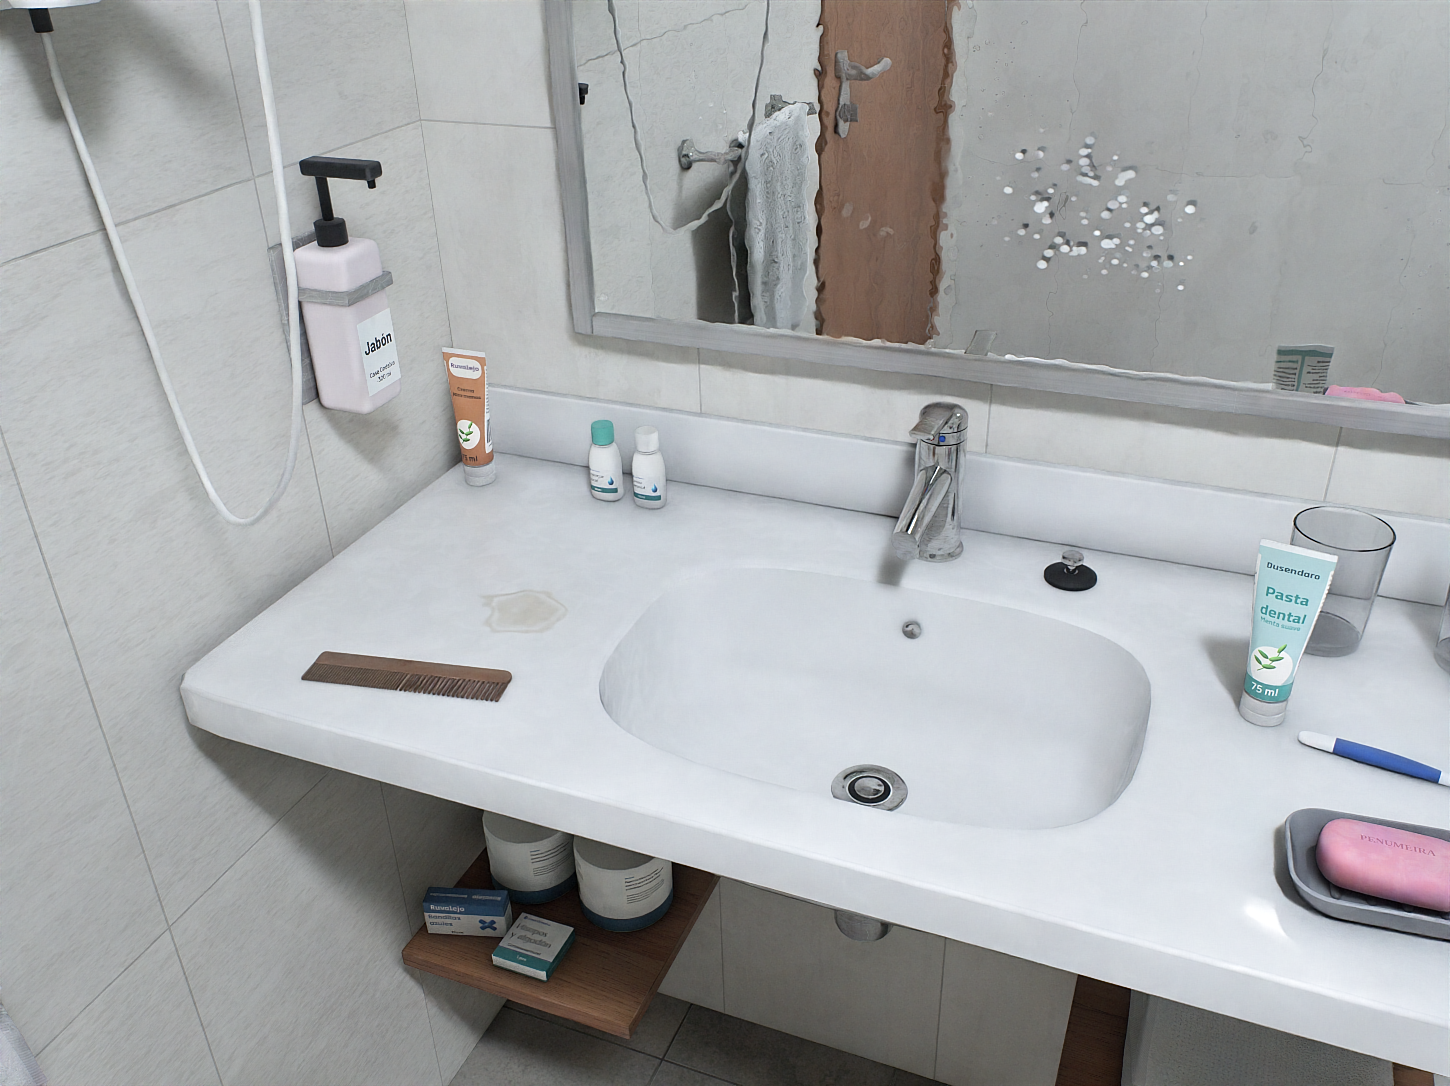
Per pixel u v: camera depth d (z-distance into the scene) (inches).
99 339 38.10
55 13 34.97
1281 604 36.65
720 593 47.86
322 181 43.63
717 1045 68.22
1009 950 32.89
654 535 49.59
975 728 46.34
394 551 49.04
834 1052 67.63
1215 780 36.22
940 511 46.31
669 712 46.51
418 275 52.34
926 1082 65.89
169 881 44.71
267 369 44.99
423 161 51.38
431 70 49.49
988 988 61.39
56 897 40.14
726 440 51.58
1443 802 35.18
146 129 38.43
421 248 52.22
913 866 33.56
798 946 65.17
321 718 39.89
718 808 35.74
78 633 39.20
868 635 47.39
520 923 58.36
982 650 45.77
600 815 36.51
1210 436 44.55
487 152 50.25
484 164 50.56
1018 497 47.79
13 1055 35.22
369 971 57.66
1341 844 31.69
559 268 51.50
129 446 39.83
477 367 51.46
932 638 46.41
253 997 50.18
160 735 43.13
